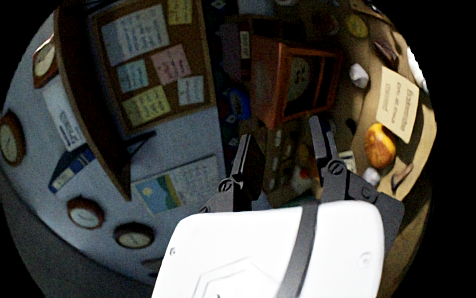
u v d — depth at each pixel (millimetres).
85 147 351
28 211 422
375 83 243
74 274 601
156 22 353
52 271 399
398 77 129
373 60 214
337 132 448
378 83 233
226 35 400
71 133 306
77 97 266
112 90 426
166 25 374
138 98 484
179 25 389
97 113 386
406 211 522
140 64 419
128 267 1160
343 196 59
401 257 454
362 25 173
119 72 406
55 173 353
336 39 290
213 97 585
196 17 388
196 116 621
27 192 403
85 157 346
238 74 442
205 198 911
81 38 257
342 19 224
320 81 335
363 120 331
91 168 552
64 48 178
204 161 749
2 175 215
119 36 334
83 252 830
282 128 599
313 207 51
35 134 339
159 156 659
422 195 361
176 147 666
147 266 1161
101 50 331
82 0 170
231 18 380
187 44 439
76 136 318
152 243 931
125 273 1232
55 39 137
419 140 147
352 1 139
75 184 550
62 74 202
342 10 201
